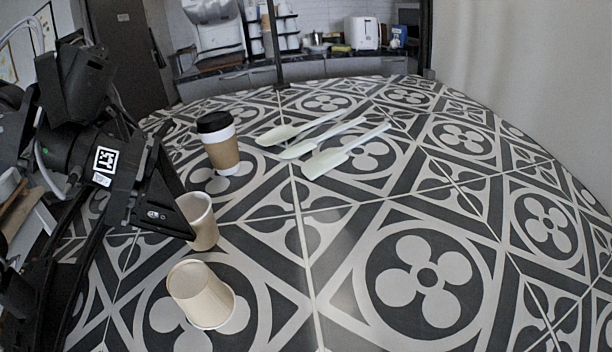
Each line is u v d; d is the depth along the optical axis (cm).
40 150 14.3
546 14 24.7
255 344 19.8
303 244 29.2
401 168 38.9
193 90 120.8
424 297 21.2
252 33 125.5
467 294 20.1
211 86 120.9
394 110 58.2
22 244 52.3
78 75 14.3
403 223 29.7
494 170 35.2
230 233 31.8
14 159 11.6
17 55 109.3
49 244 28.8
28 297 16.1
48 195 180.6
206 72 114.9
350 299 22.7
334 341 19.3
